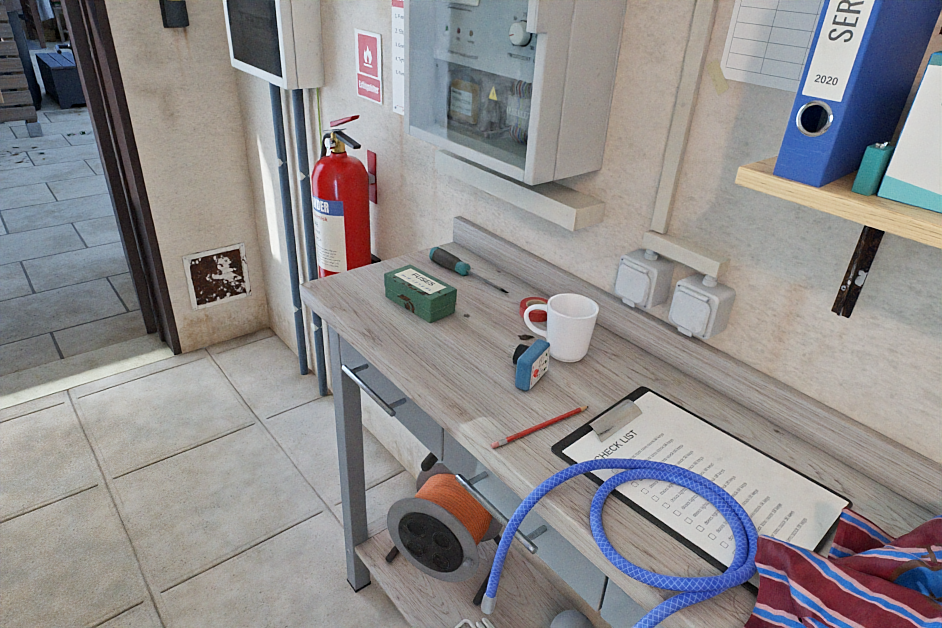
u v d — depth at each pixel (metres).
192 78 2.153
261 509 1.889
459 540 1.368
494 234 1.345
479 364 1.030
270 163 2.224
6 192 3.974
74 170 4.390
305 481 1.996
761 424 0.932
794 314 0.883
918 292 0.754
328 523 1.857
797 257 0.856
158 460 2.044
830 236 0.815
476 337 1.100
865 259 0.788
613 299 1.119
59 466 1.998
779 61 0.800
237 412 2.265
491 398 0.954
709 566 0.710
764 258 0.894
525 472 0.823
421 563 1.457
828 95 0.592
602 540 0.717
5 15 4.583
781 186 0.646
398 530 1.443
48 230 3.518
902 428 0.813
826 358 0.865
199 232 2.394
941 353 0.754
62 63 5.751
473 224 1.387
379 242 1.765
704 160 0.922
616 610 0.803
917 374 0.781
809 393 0.899
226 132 2.300
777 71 0.806
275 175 2.219
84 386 2.349
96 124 2.213
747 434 0.911
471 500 1.433
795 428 0.909
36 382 2.350
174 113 2.164
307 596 1.648
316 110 1.835
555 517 0.780
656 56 0.935
